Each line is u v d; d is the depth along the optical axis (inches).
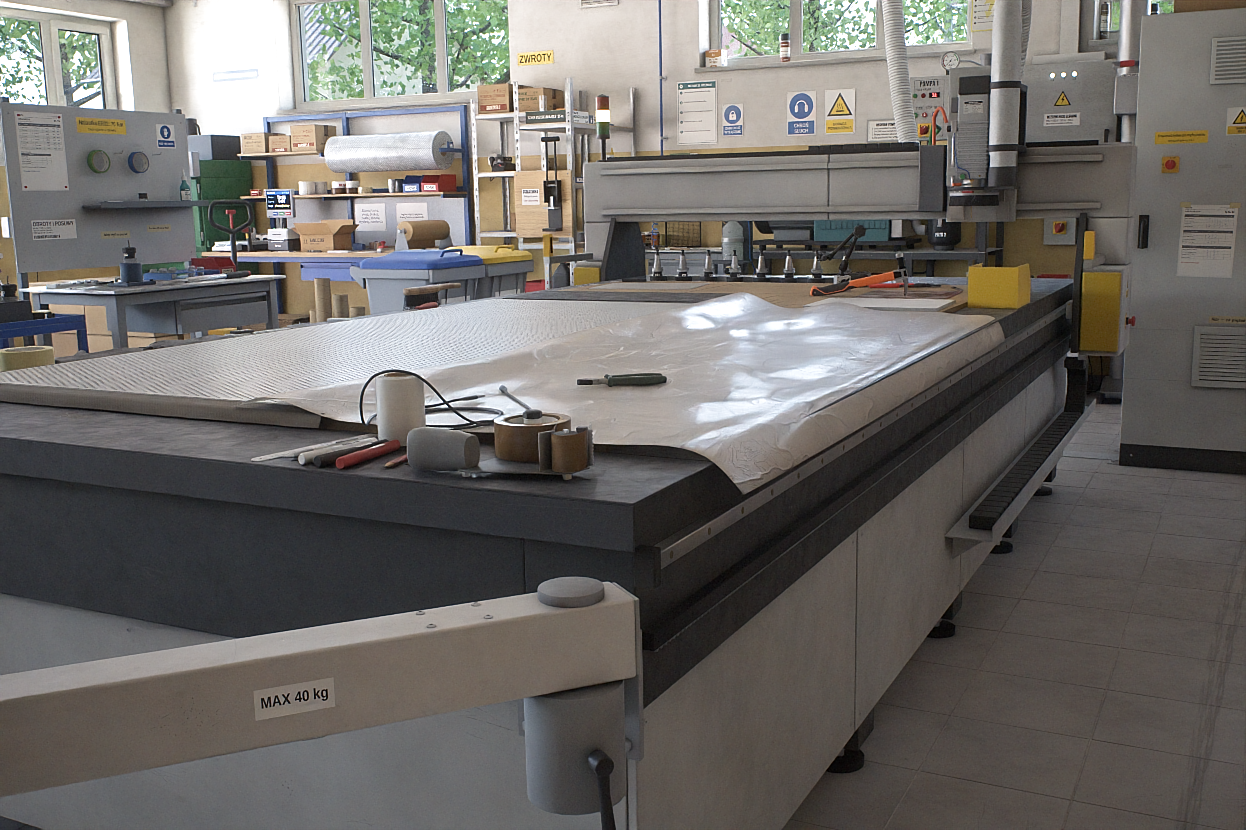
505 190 357.23
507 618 49.64
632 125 334.96
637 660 52.38
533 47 345.71
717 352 104.46
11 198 183.88
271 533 69.66
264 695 45.92
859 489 90.19
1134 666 123.20
